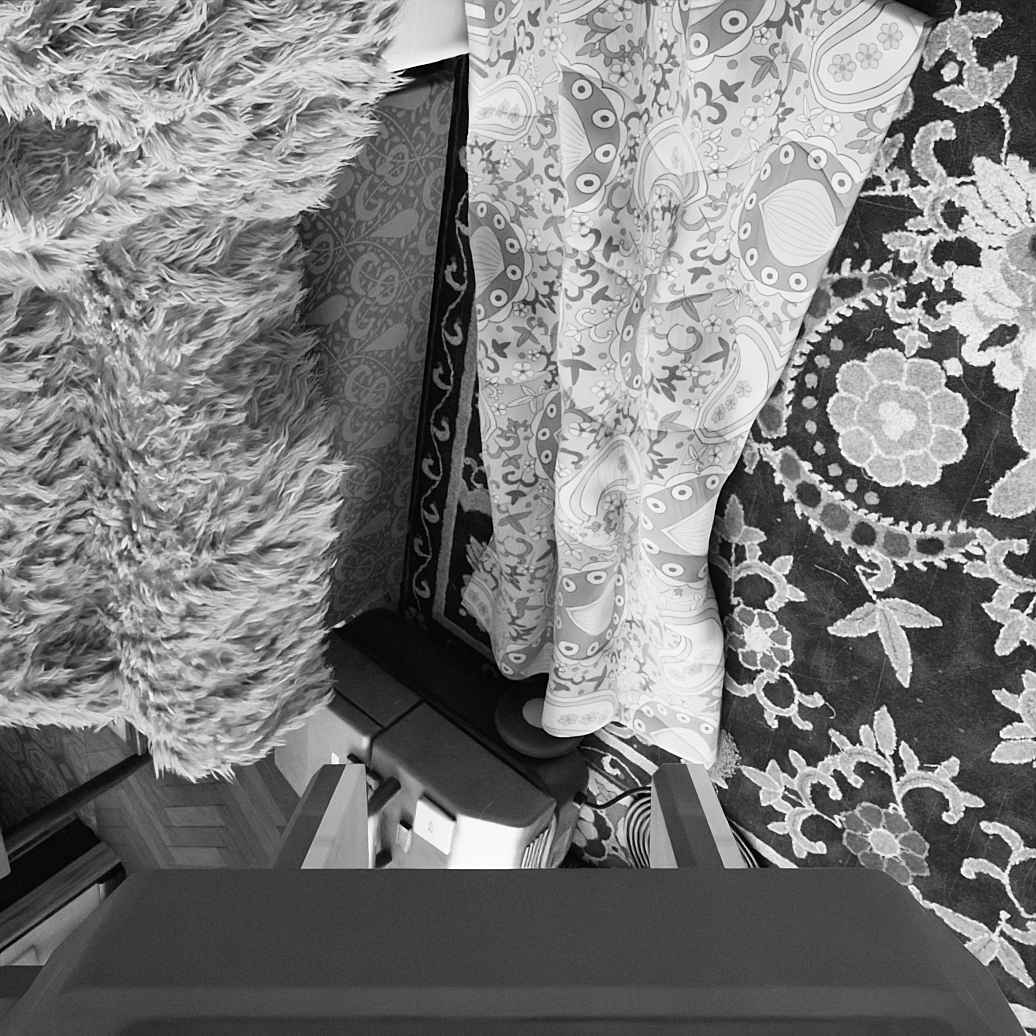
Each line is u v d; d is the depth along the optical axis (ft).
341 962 0.400
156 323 3.106
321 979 0.392
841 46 2.913
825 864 4.329
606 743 4.844
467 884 0.446
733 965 0.398
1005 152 2.860
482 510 4.707
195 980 0.391
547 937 0.414
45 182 2.784
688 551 3.807
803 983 0.389
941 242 3.056
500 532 4.250
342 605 4.717
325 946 0.409
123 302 3.091
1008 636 3.431
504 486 4.130
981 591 3.424
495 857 4.533
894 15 2.801
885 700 3.822
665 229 3.479
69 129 2.733
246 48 2.478
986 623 3.459
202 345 3.231
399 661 4.928
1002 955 3.973
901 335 3.238
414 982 0.390
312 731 4.860
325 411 3.687
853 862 4.232
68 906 9.298
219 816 7.854
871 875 0.451
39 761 9.810
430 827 4.519
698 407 3.541
